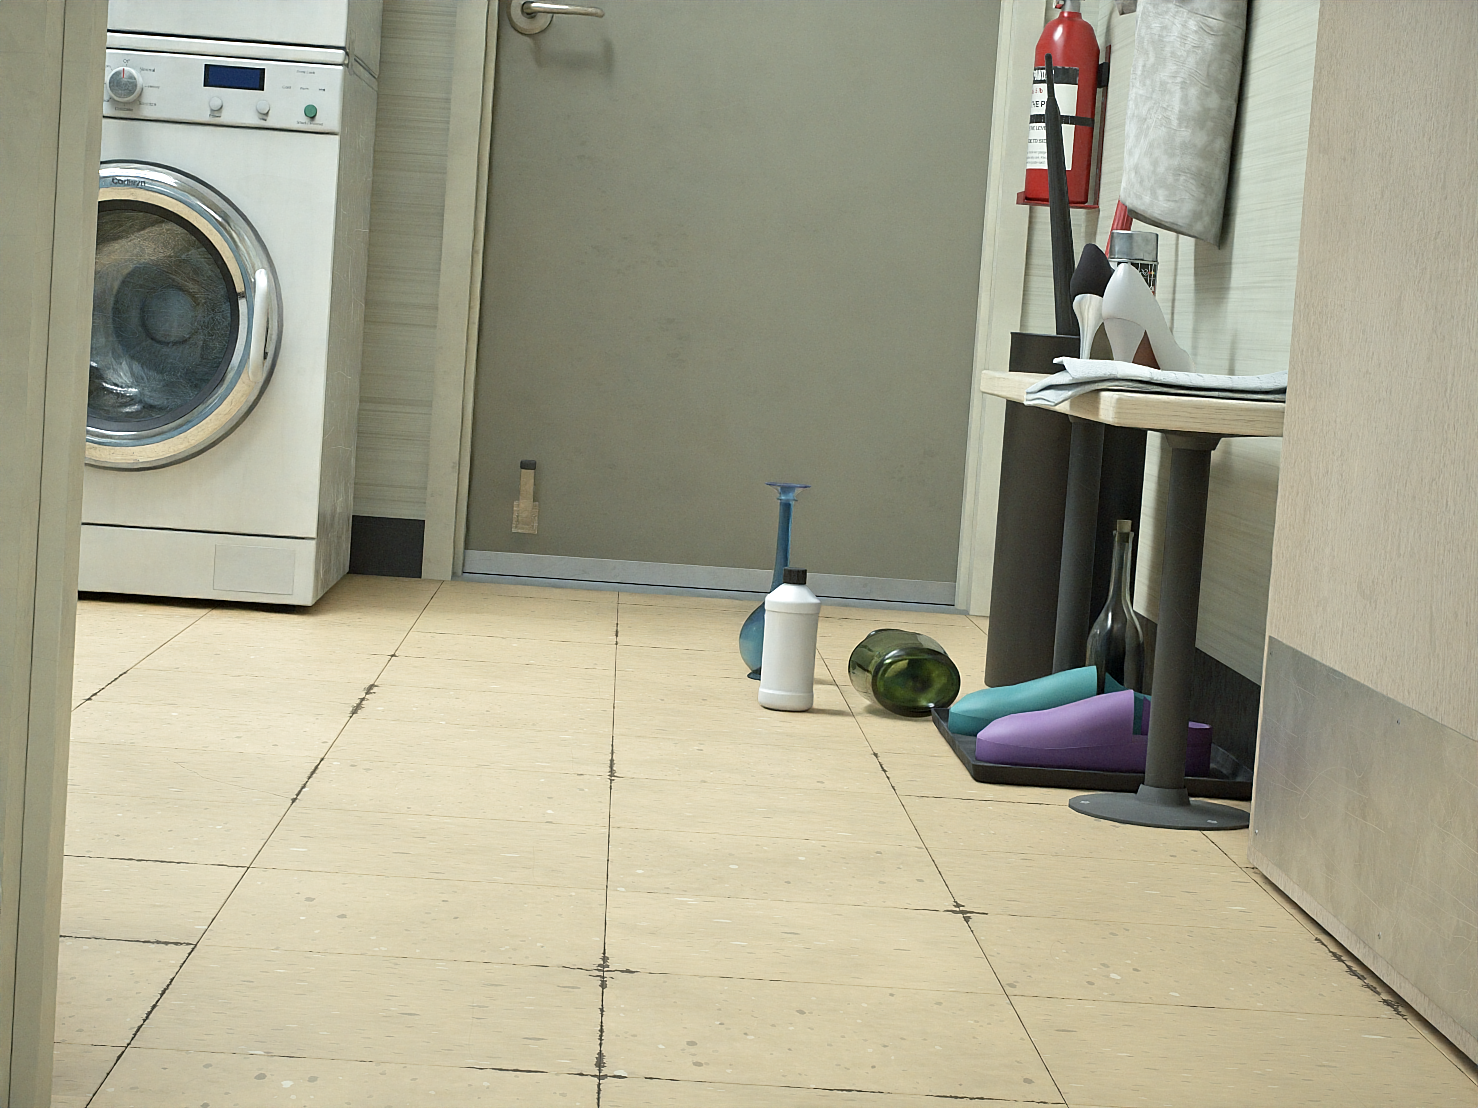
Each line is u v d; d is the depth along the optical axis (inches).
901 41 203.53
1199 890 106.31
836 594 206.44
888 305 205.03
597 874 101.38
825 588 206.38
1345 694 97.38
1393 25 97.19
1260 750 109.35
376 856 101.79
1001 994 87.37
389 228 200.12
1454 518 86.27
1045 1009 85.80
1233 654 143.54
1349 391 99.78
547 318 204.34
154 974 82.38
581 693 148.20
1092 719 132.85
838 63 203.52
